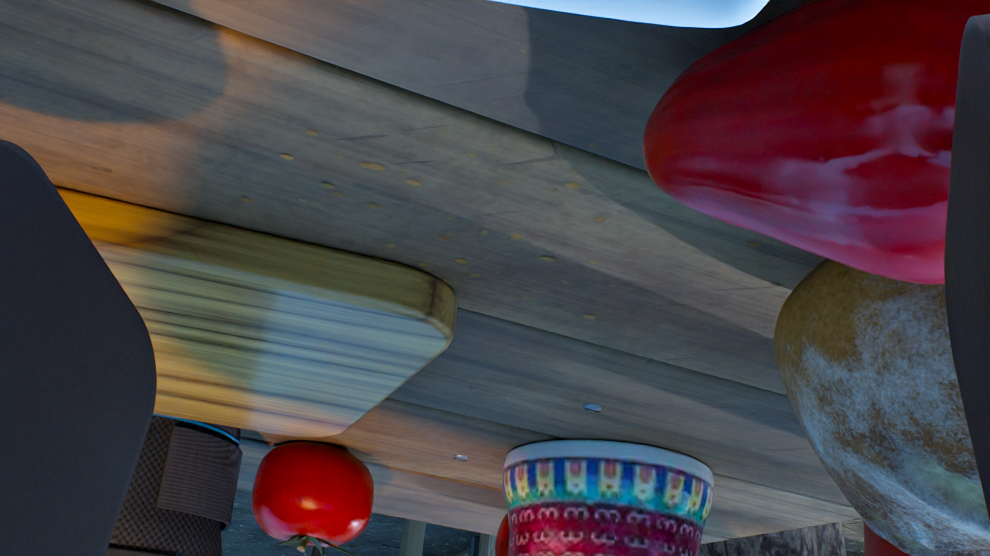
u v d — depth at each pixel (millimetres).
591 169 337
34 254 66
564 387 531
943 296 289
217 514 603
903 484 313
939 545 335
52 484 66
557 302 435
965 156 57
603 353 484
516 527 625
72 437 68
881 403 307
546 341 476
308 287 399
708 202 260
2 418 63
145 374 77
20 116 342
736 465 627
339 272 403
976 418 61
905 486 313
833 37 224
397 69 298
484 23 276
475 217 374
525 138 327
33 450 65
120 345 74
